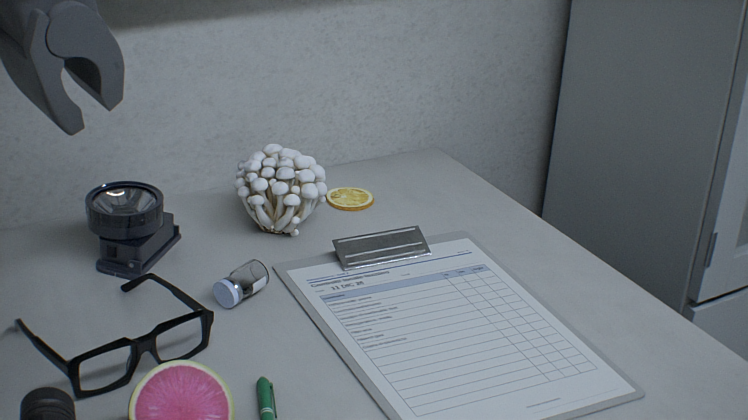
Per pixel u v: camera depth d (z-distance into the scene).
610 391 0.924
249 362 0.936
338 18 1.228
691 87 1.210
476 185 1.289
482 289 1.066
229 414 0.804
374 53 1.275
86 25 0.791
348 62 1.261
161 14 1.111
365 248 1.102
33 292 1.009
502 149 1.451
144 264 1.065
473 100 1.387
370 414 0.882
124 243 1.044
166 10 1.112
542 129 1.475
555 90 1.457
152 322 0.980
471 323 1.009
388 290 1.053
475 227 1.192
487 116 1.412
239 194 1.119
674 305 1.300
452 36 1.325
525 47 1.395
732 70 1.152
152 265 1.068
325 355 0.954
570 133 1.414
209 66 1.167
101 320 0.977
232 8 1.152
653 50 1.252
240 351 0.950
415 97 1.335
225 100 1.196
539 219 1.220
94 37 0.802
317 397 0.898
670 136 1.255
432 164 1.334
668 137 1.258
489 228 1.192
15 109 1.068
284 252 1.114
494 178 1.466
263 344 0.962
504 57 1.384
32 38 0.762
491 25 1.350
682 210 1.260
